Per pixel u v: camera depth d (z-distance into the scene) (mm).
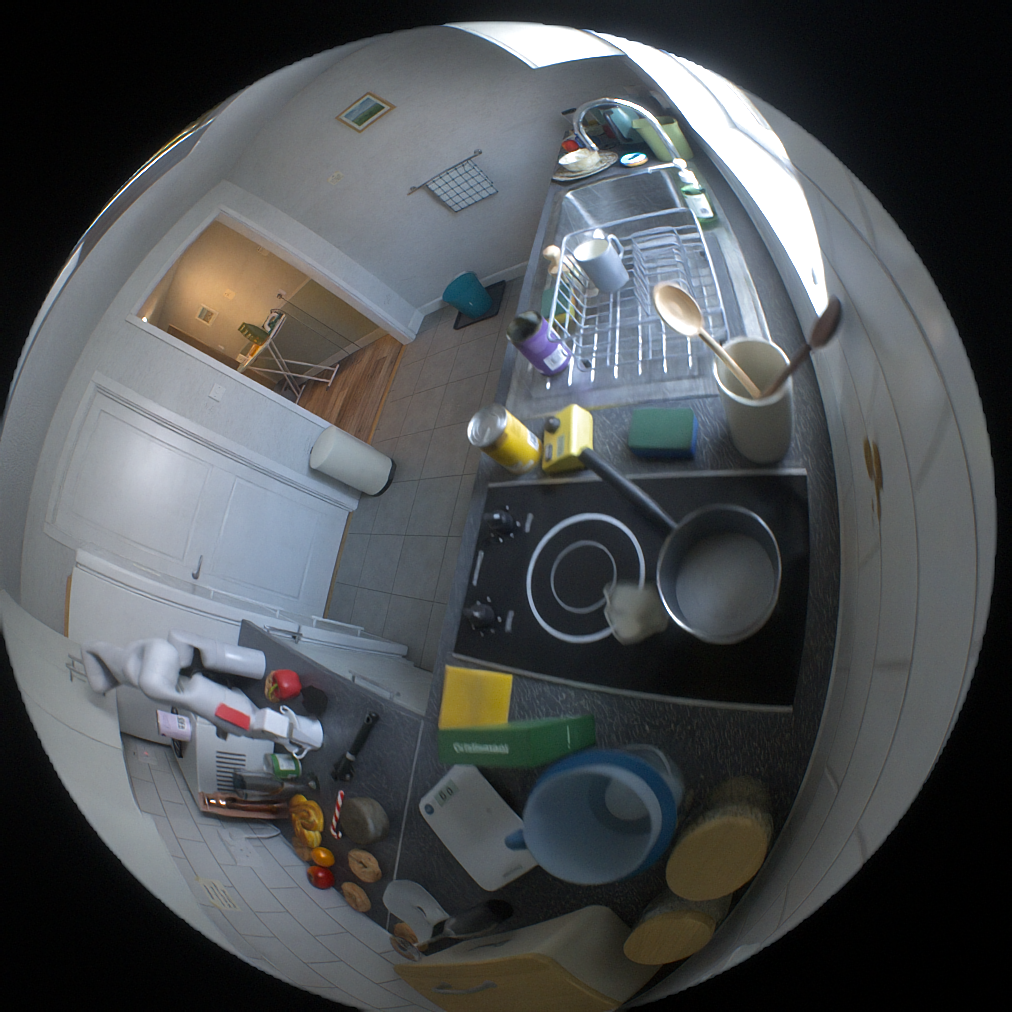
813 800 215
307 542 2460
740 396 472
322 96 907
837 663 315
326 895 587
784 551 408
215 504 1956
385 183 1782
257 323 3334
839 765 184
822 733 295
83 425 1177
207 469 1907
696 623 449
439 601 1973
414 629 2012
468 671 621
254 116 711
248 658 1024
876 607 202
